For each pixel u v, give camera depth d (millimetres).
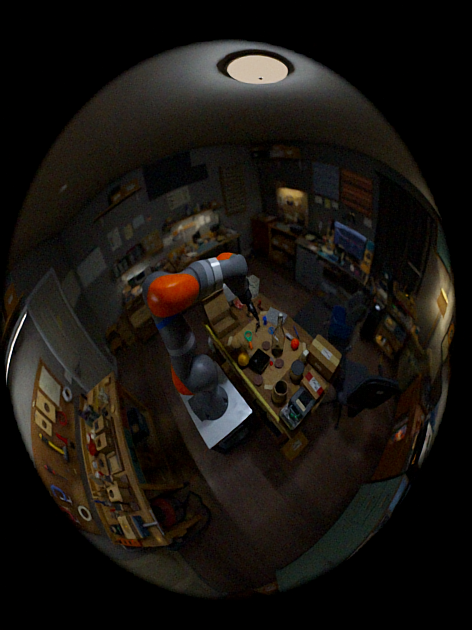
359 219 1504
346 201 1528
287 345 1113
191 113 601
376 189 902
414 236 541
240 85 295
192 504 1006
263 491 1048
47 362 539
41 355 461
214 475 1241
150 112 360
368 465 722
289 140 1649
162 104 334
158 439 1446
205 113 662
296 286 2832
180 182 2090
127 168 1228
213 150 2052
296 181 2209
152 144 943
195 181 2244
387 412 976
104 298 2166
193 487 1151
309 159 1667
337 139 801
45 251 615
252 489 1086
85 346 1463
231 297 1761
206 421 968
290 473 1109
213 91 348
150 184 1799
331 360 845
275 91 317
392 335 1245
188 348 628
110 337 2436
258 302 1439
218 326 1338
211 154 2087
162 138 913
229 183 2583
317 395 783
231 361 1120
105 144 371
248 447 1405
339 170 1293
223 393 1007
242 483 1149
